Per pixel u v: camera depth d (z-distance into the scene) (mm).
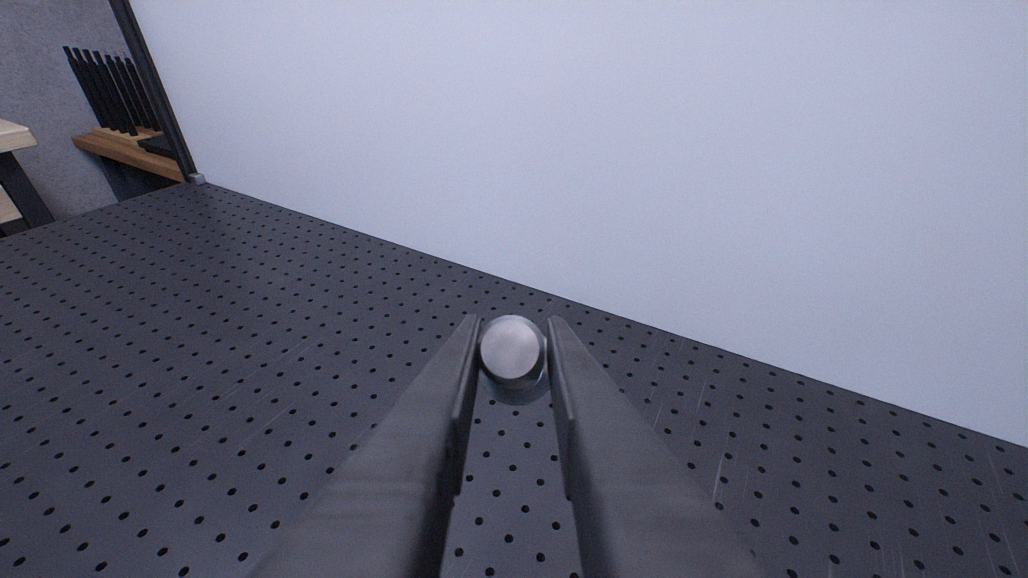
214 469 359
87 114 1270
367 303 545
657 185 432
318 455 371
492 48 445
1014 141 299
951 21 287
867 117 330
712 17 346
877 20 303
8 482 348
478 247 589
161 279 582
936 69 301
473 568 301
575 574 301
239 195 808
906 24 297
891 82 315
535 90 445
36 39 1144
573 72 418
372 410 410
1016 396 371
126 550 308
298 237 681
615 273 504
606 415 88
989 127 302
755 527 327
